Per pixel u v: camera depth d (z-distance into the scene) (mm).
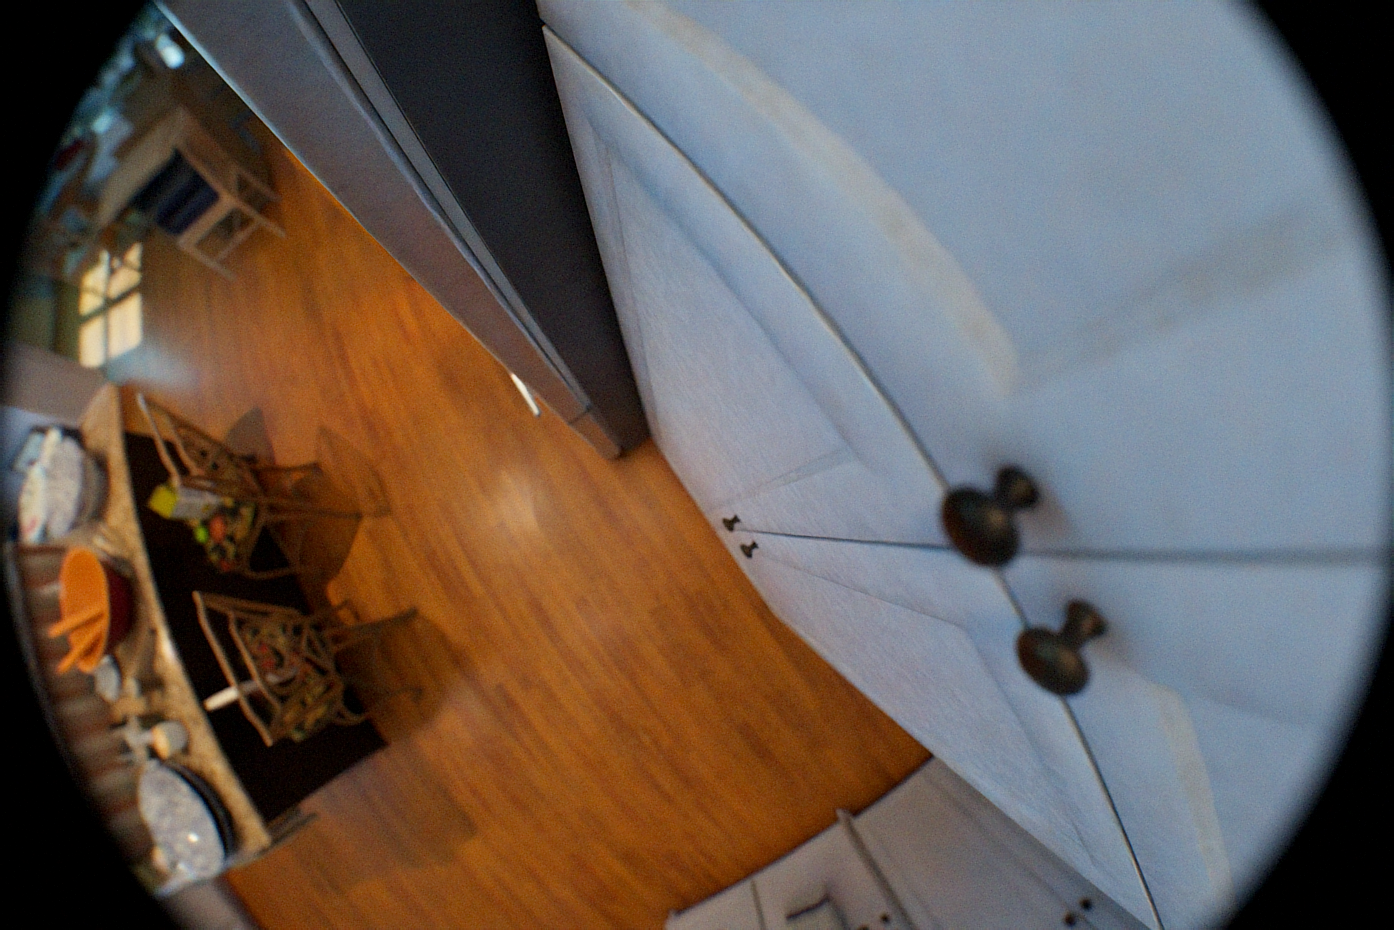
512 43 230
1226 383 52
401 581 1628
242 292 1804
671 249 306
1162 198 51
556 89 289
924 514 198
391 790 1446
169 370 1695
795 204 147
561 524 1713
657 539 1724
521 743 1545
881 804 1446
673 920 1320
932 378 140
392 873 1352
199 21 93
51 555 623
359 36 162
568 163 374
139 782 576
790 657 1670
